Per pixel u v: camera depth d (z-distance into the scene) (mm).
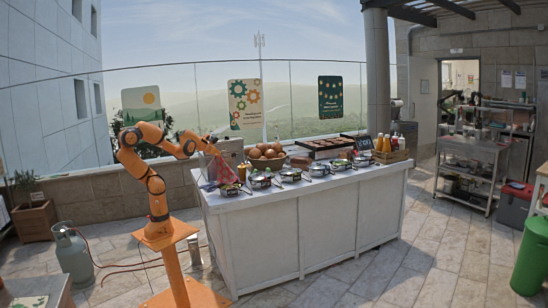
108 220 3165
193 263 2325
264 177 1846
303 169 2255
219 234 1942
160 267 2286
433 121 5232
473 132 3059
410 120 4893
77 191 2936
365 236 2337
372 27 3884
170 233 1617
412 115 4896
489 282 1667
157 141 1546
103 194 3091
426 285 1826
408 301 1698
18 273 1871
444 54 4838
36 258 2180
